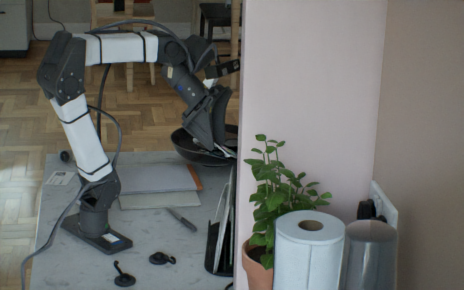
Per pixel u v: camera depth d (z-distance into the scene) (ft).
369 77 5.552
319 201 5.366
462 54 4.317
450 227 4.511
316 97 5.551
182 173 7.695
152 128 17.635
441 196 4.621
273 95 5.510
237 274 5.893
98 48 6.184
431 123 4.738
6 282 12.013
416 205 4.989
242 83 5.488
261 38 5.380
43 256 6.390
